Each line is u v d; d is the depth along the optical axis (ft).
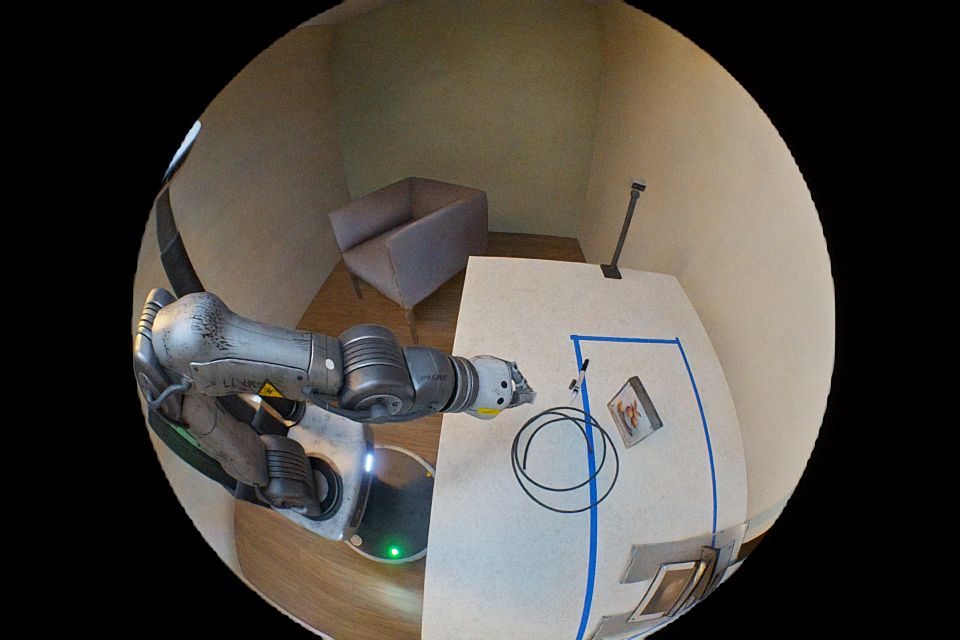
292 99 3.043
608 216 5.304
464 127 5.623
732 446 1.198
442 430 1.505
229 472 0.531
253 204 3.376
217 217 2.472
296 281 5.352
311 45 2.065
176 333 0.228
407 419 0.627
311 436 1.379
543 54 3.716
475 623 0.661
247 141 2.447
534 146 5.897
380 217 4.918
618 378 1.720
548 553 0.987
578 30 2.788
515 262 2.609
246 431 0.675
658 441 1.371
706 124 1.488
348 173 6.590
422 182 5.116
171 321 0.222
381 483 2.719
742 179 1.286
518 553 1.001
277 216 4.234
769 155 0.650
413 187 5.202
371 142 5.873
